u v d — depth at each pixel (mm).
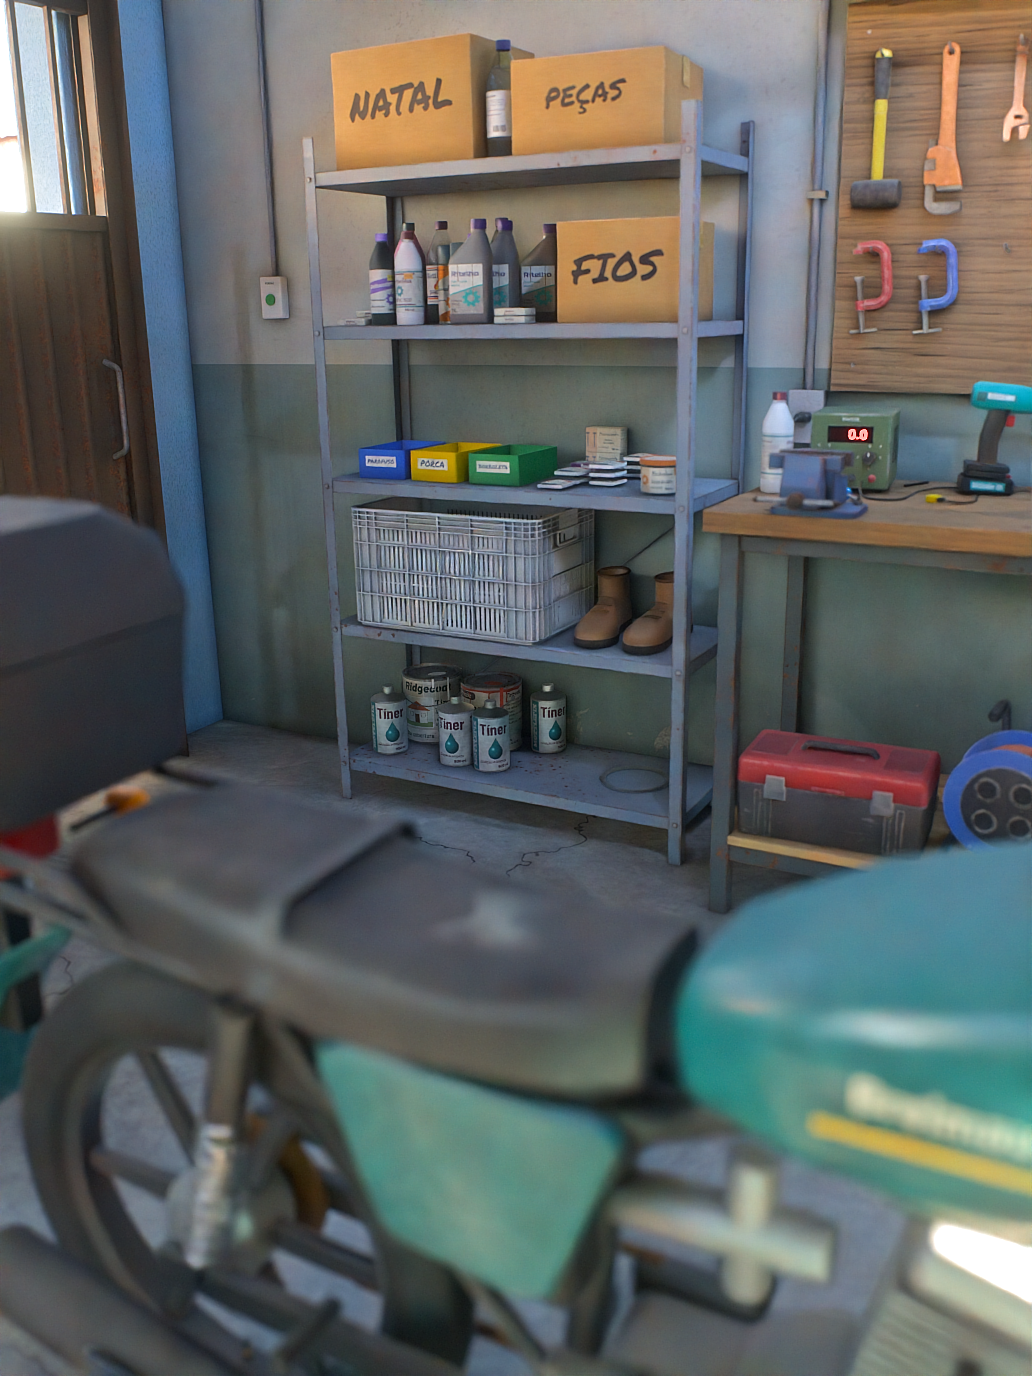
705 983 892
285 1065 1124
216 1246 1179
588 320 2773
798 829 2627
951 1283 877
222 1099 1104
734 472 3034
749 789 2648
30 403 3179
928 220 2644
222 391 3734
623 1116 995
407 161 2859
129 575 1266
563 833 3170
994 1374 882
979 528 2231
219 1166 1133
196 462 3844
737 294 2912
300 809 1222
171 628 1323
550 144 2679
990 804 2420
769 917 935
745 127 2798
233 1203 1172
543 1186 972
